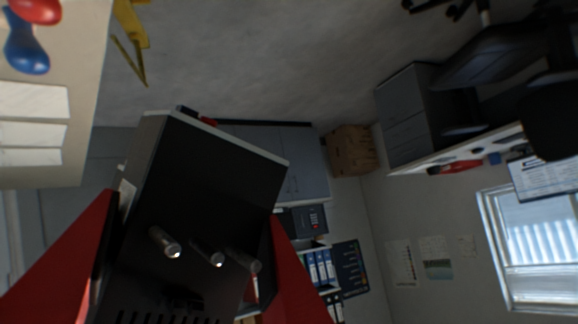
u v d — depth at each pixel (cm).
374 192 415.6
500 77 197.0
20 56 34.5
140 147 12.3
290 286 11.4
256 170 12.7
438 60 282.7
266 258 12.3
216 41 203.7
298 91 285.4
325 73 265.1
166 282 11.7
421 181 362.6
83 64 47.7
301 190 329.8
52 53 44.8
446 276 350.7
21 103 54.2
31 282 8.8
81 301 8.8
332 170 406.8
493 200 319.2
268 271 11.9
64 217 259.4
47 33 41.6
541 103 189.9
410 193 374.8
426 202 360.3
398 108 283.9
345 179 421.0
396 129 287.2
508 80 289.8
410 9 198.1
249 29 198.8
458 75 181.7
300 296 11.3
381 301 411.4
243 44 211.1
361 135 395.5
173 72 226.2
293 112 325.5
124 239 10.8
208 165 11.7
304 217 341.4
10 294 8.4
